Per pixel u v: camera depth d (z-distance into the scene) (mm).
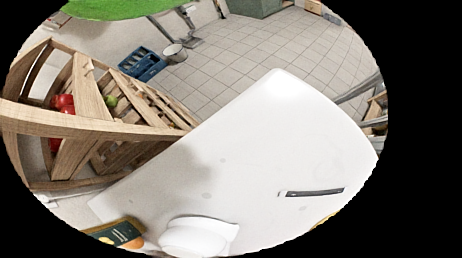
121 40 1064
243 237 95
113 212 184
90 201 220
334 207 62
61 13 361
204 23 1397
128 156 434
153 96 727
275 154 131
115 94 594
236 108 162
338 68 735
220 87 1113
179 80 1288
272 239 74
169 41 1423
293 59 931
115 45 1076
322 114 120
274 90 150
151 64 1371
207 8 1161
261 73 1014
